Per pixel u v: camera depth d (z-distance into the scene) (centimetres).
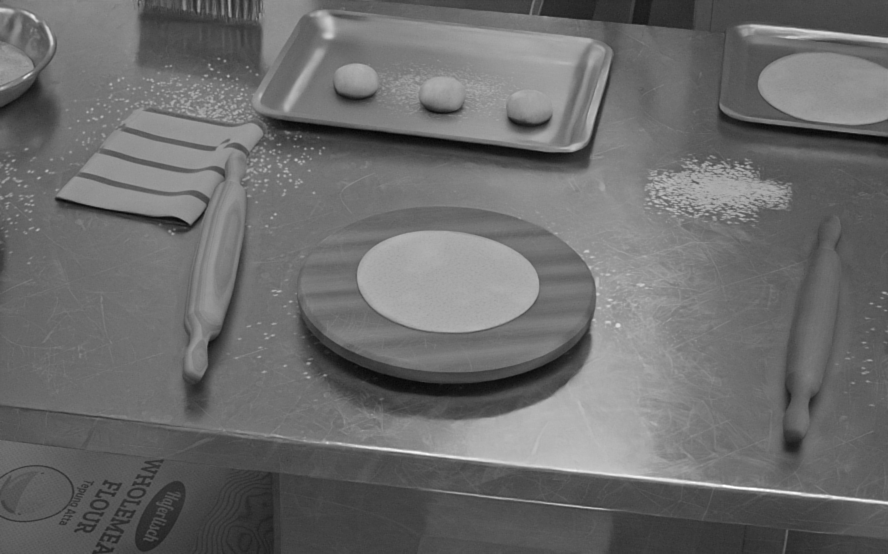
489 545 175.0
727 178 209.5
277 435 171.3
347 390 176.9
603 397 177.2
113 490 237.5
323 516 176.4
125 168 206.3
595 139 215.5
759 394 178.2
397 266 187.0
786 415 171.4
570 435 172.5
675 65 230.5
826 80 227.7
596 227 200.7
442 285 184.6
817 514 167.5
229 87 222.8
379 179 207.2
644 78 227.6
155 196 201.6
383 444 170.7
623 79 227.2
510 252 189.6
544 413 175.0
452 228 193.2
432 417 174.0
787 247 198.7
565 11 245.5
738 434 173.3
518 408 175.5
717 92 225.4
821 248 192.4
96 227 197.9
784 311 189.3
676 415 175.3
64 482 237.8
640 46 234.3
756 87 226.1
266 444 171.5
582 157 212.2
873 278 194.5
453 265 187.4
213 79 224.3
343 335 177.9
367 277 185.3
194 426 172.0
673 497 168.6
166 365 179.1
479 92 222.7
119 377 177.4
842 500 166.5
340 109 218.7
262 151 211.2
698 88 226.0
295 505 176.2
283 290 189.6
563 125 217.2
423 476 171.0
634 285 192.2
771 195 207.0
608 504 169.9
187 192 201.4
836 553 170.9
